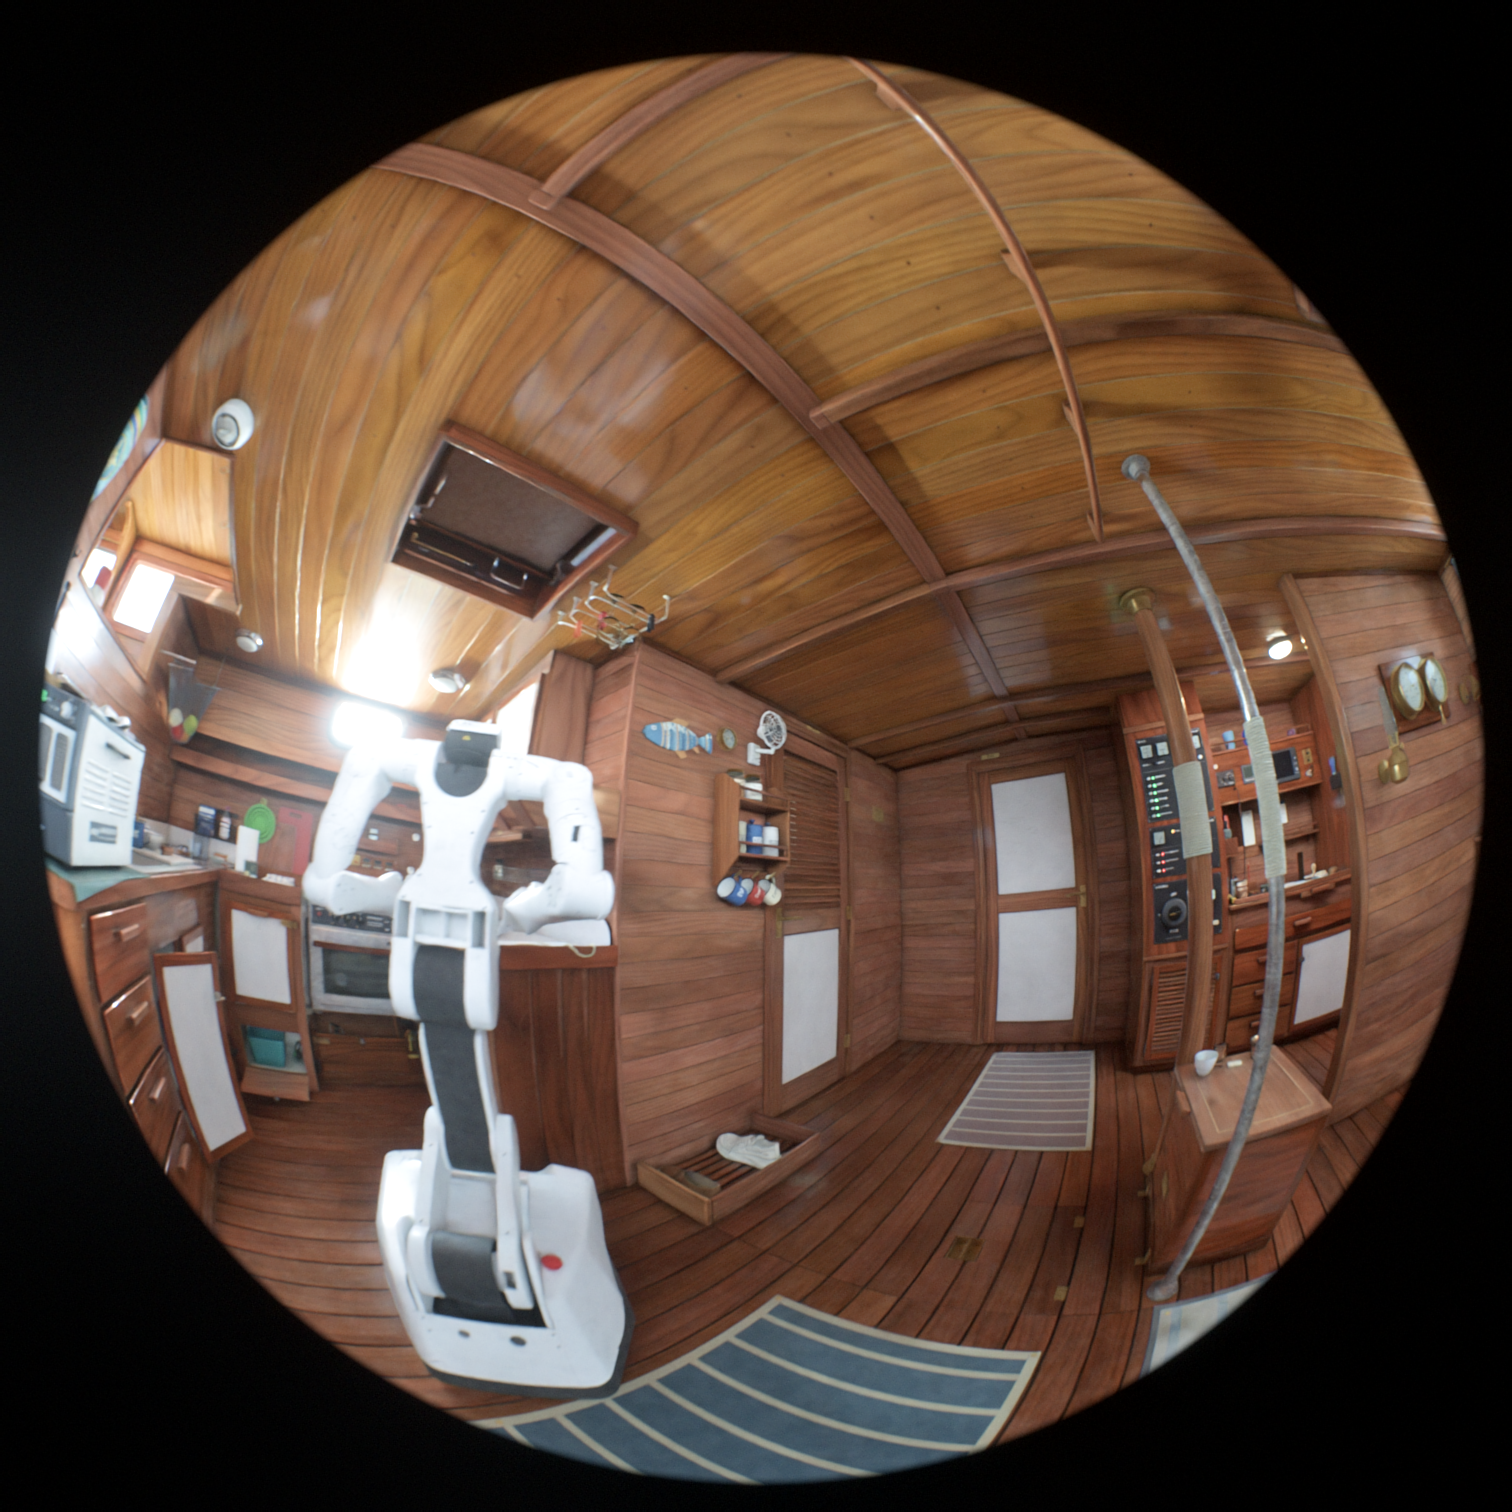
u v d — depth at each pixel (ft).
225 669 3.573
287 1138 1.702
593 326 1.785
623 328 1.848
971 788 9.846
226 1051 1.386
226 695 3.617
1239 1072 1.743
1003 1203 2.768
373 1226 1.348
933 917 9.744
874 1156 4.371
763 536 3.945
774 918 6.556
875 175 0.722
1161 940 5.097
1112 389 1.737
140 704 1.518
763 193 0.930
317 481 2.074
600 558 3.856
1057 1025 7.314
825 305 1.736
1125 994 6.506
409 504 2.696
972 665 6.335
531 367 1.971
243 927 2.902
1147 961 5.168
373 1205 1.637
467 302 1.294
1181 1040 2.686
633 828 4.903
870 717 8.116
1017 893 8.741
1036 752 9.011
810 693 7.138
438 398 1.938
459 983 2.064
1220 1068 2.003
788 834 6.442
